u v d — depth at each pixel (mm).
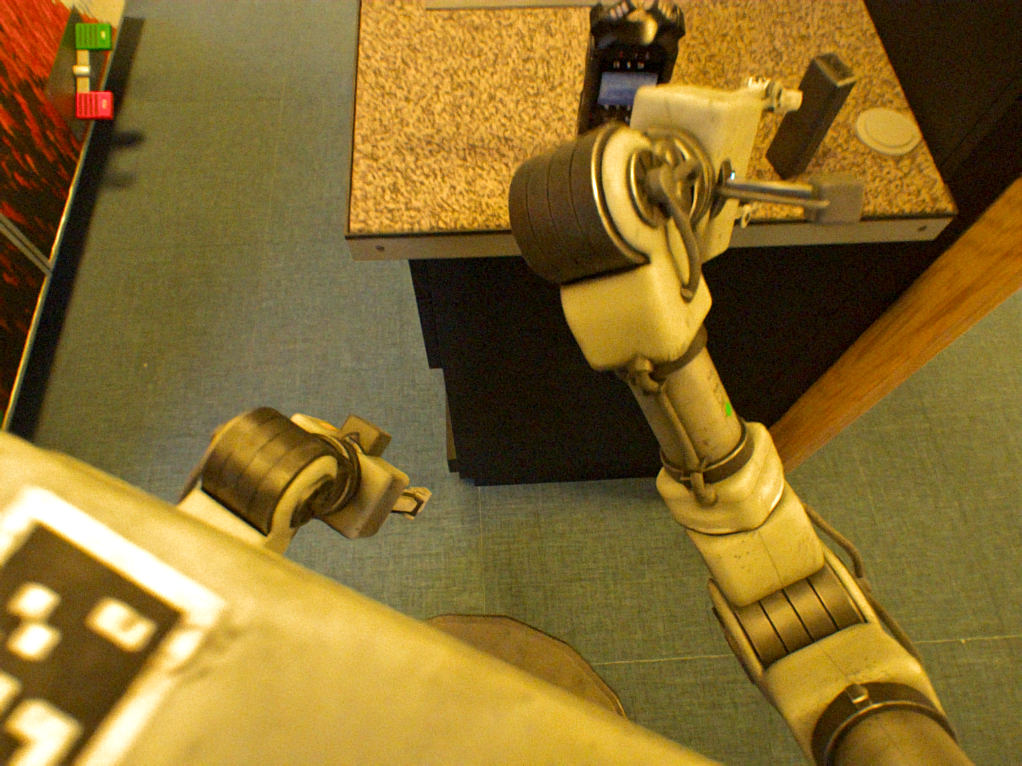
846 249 705
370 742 113
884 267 741
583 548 1345
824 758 342
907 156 635
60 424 1434
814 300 795
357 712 115
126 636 119
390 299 1588
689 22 710
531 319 794
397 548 1336
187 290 1586
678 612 1296
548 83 666
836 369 956
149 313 1557
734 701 1230
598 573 1324
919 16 645
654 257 326
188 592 122
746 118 388
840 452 1446
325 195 1719
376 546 1337
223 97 1861
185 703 115
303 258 1633
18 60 1401
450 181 609
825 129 565
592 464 1297
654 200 314
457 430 1096
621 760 113
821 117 549
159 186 1720
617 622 1285
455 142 629
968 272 692
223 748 112
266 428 422
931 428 1476
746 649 417
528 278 717
